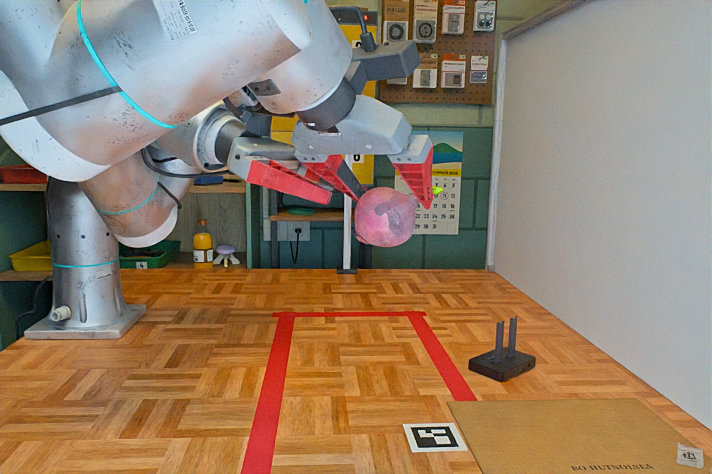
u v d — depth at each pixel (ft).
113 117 1.212
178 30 1.116
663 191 2.986
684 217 2.817
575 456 2.361
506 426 2.598
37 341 3.580
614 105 3.474
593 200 3.725
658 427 2.615
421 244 7.480
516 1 7.053
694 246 2.742
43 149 1.240
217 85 1.223
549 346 3.663
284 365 3.276
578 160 3.937
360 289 4.953
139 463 2.276
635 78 3.250
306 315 4.200
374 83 6.234
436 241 7.490
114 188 2.445
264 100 1.657
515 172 5.150
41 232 6.840
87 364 3.239
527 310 4.432
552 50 4.373
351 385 3.030
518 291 4.986
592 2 3.754
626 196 3.336
